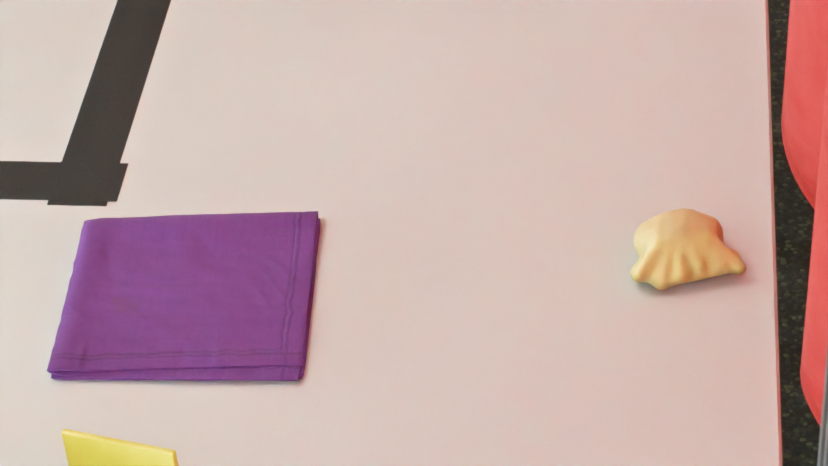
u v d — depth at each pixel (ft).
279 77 4.072
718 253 3.578
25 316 3.628
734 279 3.601
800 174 3.746
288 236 3.712
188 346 3.533
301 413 3.429
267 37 4.166
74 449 3.227
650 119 3.921
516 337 3.528
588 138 3.891
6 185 3.881
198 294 3.623
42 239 3.770
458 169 3.847
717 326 3.522
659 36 4.101
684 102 3.951
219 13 4.233
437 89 4.019
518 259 3.666
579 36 4.115
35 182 3.883
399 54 4.104
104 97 4.055
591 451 3.336
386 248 3.704
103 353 3.531
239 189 3.840
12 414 3.462
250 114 3.995
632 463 3.314
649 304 3.568
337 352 3.525
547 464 3.322
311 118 3.976
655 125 3.907
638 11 4.163
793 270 7.400
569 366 3.473
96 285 3.650
